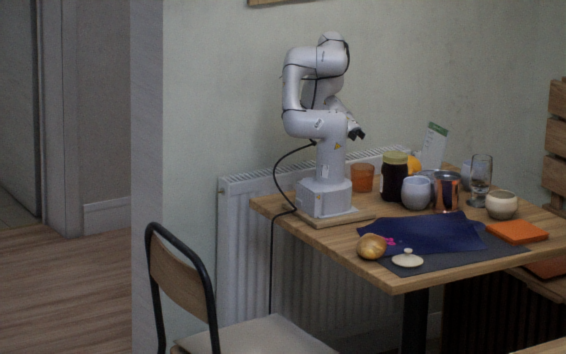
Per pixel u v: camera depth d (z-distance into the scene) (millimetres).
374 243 4035
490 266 4067
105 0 5866
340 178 4310
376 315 5049
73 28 5814
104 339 5265
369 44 4817
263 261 4732
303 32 4669
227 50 4543
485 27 5050
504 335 4893
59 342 5234
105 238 6103
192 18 4446
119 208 6171
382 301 5047
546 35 5144
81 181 6050
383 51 4855
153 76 4502
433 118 5049
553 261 4740
